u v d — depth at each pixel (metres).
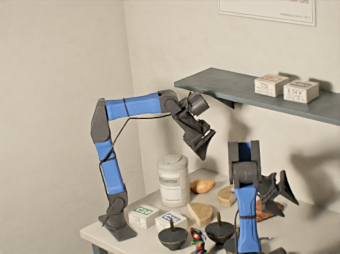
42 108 2.889
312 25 2.413
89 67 3.010
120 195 2.564
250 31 2.617
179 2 2.826
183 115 2.481
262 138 2.743
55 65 2.891
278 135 2.680
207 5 2.726
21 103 2.816
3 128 2.782
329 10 2.351
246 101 2.459
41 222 2.999
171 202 2.732
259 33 2.590
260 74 2.648
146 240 2.541
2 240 2.882
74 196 3.093
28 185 2.916
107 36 3.043
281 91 2.465
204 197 2.795
